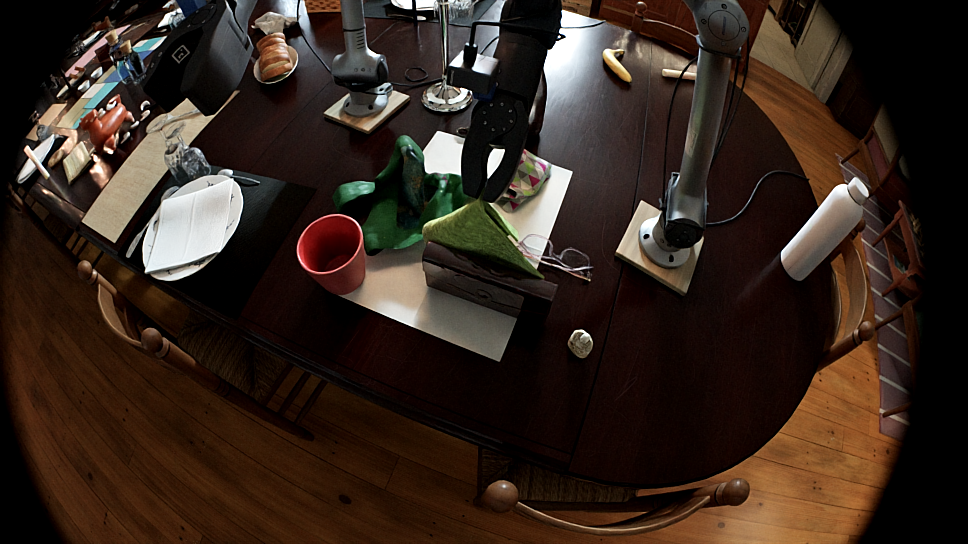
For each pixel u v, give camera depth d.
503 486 0.452
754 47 2.761
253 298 0.687
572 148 0.842
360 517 1.189
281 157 0.847
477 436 0.589
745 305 0.670
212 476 1.223
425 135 0.861
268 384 0.940
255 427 1.316
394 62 1.010
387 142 0.853
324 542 1.144
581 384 0.615
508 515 1.193
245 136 0.893
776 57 2.741
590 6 2.544
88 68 1.417
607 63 0.994
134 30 1.552
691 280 0.695
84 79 1.338
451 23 1.116
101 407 1.307
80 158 0.944
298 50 1.083
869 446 1.146
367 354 0.641
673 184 0.629
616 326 0.657
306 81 0.988
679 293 0.680
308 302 0.683
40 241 1.783
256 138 0.886
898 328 1.406
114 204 0.821
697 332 0.648
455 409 0.602
